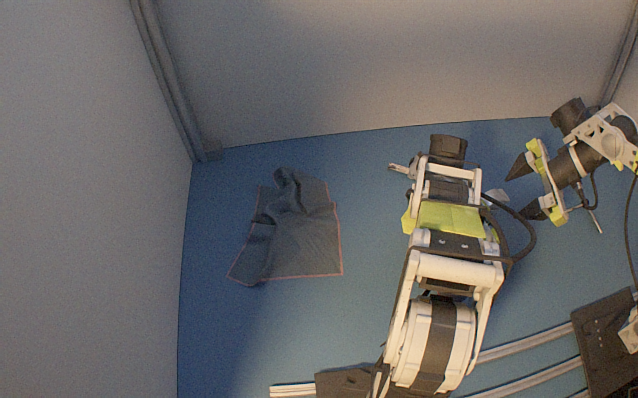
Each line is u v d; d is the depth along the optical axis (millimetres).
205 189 880
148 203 637
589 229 725
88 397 334
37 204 322
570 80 848
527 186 816
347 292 705
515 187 818
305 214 783
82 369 342
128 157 571
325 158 910
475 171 449
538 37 742
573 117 491
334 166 893
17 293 264
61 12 358
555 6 667
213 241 793
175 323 669
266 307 697
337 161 902
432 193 433
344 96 865
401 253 745
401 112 918
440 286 306
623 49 726
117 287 479
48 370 279
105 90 497
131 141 587
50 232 341
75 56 406
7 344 228
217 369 625
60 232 361
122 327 467
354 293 703
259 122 902
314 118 910
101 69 483
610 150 419
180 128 834
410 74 827
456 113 933
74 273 377
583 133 462
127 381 438
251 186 875
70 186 394
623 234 701
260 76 798
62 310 336
